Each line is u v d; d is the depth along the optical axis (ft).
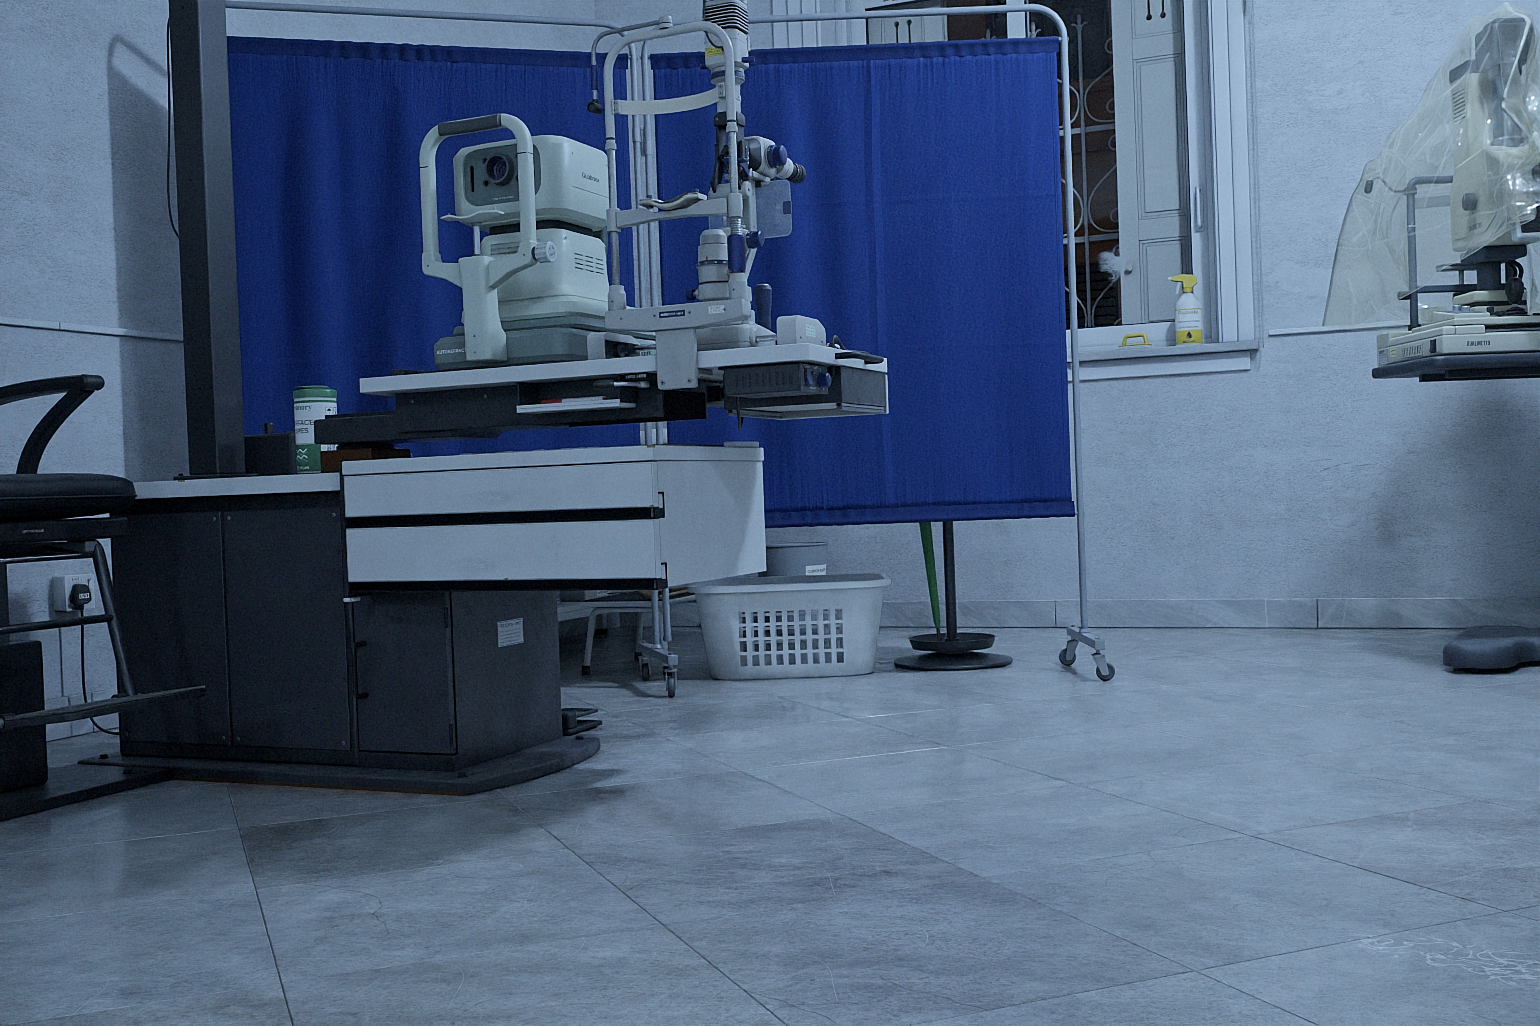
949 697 12.369
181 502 10.148
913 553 18.516
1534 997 4.968
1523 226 12.258
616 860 7.296
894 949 5.737
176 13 10.671
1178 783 8.601
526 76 13.286
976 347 13.577
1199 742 9.880
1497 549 15.915
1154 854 7.022
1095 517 17.607
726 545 9.302
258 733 9.923
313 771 9.530
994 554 18.106
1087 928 5.910
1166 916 6.033
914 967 5.515
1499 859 6.699
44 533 9.144
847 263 13.547
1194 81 17.528
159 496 10.046
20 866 7.647
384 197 12.979
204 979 5.694
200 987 5.600
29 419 11.811
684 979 5.478
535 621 10.219
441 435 9.601
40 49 12.005
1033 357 13.537
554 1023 5.072
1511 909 5.947
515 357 9.251
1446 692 11.617
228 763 9.951
